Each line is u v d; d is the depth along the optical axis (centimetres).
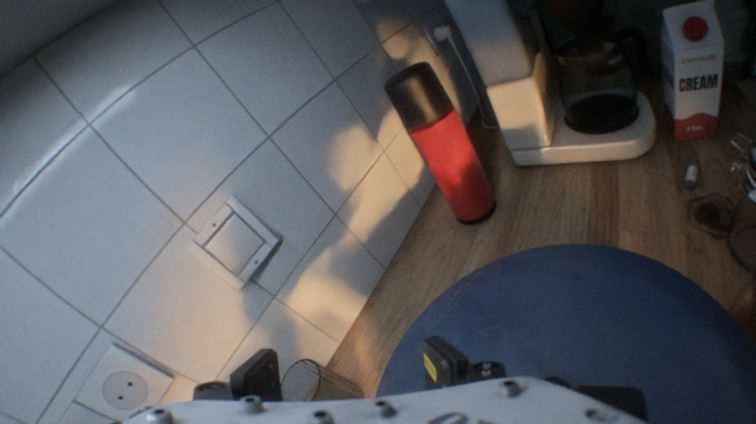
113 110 21.6
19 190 15.5
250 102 32.3
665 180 27.6
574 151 38.2
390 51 49.6
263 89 33.3
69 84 18.1
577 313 18.1
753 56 80.8
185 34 25.9
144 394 22.1
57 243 18.1
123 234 22.9
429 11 59.2
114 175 22.1
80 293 19.5
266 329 34.0
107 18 19.6
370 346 39.0
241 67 31.1
